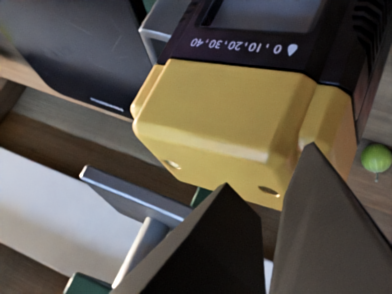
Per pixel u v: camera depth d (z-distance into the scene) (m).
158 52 0.236
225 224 0.062
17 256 0.504
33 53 0.397
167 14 0.218
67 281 0.482
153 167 0.530
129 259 0.198
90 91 0.422
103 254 0.444
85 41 0.328
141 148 0.545
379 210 0.423
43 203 0.480
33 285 0.486
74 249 0.451
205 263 0.054
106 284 0.193
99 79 0.384
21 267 0.497
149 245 0.200
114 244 0.447
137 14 0.271
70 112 0.586
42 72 0.434
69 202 0.476
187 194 0.508
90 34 0.314
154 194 0.184
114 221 0.458
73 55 0.362
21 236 0.466
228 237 0.061
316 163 0.050
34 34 0.358
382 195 0.387
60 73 0.414
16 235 0.468
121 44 0.307
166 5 0.220
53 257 0.450
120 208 0.224
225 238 0.060
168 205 0.181
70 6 0.290
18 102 0.607
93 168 0.194
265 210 0.485
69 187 0.485
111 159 0.544
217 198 0.063
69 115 0.584
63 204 0.476
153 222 0.203
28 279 0.490
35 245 0.459
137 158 0.539
